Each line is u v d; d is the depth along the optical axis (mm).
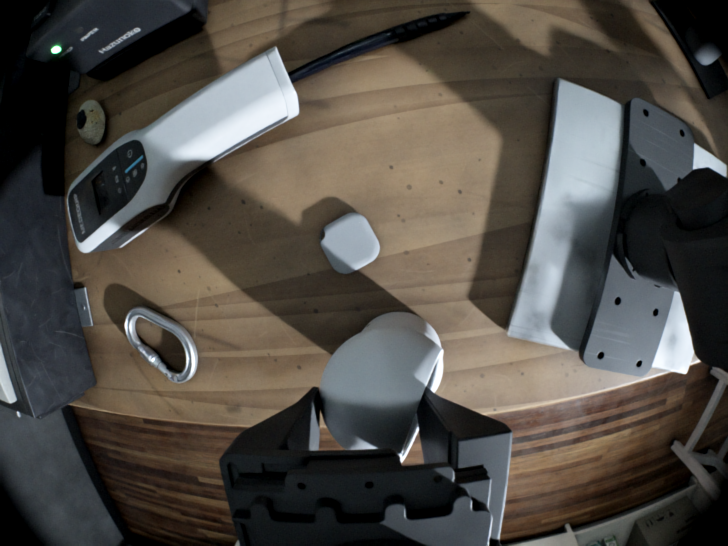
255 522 96
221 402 304
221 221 282
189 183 282
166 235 291
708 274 105
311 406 172
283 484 106
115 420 1536
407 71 246
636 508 1177
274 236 277
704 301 111
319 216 270
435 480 103
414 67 245
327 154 263
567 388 258
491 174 248
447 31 236
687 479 1126
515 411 1222
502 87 237
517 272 254
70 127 298
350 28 247
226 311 291
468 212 254
